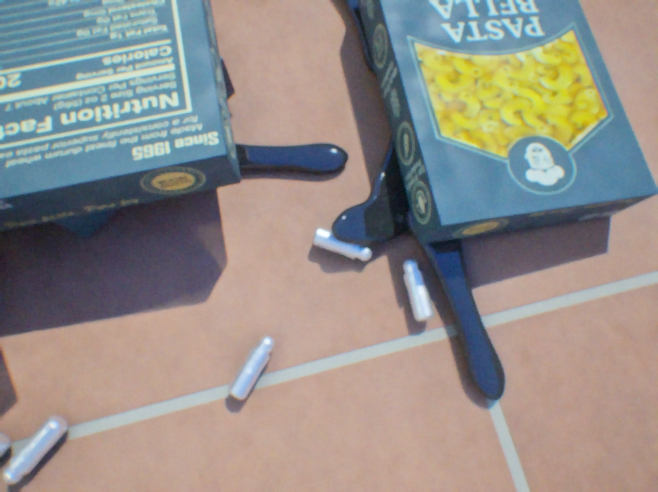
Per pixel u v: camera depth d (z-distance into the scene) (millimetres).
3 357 261
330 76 316
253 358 249
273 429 252
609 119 266
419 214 259
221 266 278
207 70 221
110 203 233
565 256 282
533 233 286
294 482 245
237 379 246
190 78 220
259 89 313
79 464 246
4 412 253
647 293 276
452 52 266
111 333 266
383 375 261
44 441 236
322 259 280
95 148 211
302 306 271
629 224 289
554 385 261
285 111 308
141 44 226
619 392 260
